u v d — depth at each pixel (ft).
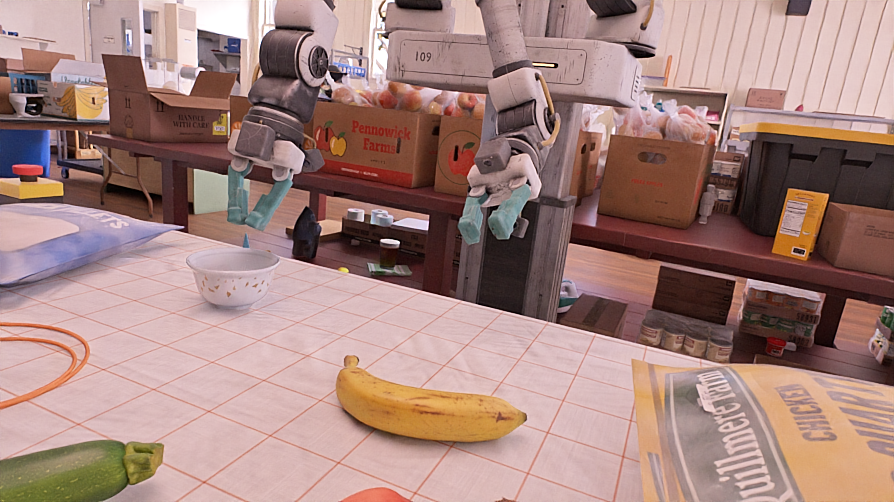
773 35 20.705
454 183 6.378
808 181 5.656
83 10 23.325
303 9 2.017
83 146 22.391
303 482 1.141
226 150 8.498
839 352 8.419
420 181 6.719
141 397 1.382
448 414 1.277
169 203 9.422
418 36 2.938
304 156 2.120
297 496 1.100
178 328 1.795
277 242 11.136
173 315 1.892
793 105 20.833
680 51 22.209
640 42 2.650
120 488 1.016
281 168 2.024
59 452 0.972
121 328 1.750
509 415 1.324
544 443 1.377
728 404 1.191
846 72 19.982
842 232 4.644
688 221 5.782
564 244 3.864
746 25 21.022
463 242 3.979
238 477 1.135
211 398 1.412
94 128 12.301
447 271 7.424
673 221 5.818
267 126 1.923
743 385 1.242
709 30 21.590
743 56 21.289
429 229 7.260
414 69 2.979
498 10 2.175
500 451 1.323
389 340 1.883
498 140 1.973
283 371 1.591
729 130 21.920
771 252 5.064
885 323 8.305
